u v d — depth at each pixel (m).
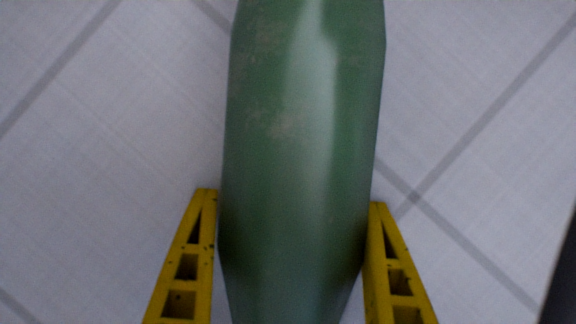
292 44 0.273
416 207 0.313
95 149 0.308
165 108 0.307
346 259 0.287
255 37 0.276
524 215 0.315
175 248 0.282
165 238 0.311
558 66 0.311
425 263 0.315
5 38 0.303
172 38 0.305
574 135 0.313
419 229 0.314
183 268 0.283
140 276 0.312
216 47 0.306
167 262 0.277
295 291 0.286
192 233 0.289
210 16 0.305
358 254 0.293
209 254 0.281
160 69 0.306
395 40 0.308
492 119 0.312
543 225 0.316
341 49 0.274
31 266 0.311
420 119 0.311
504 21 0.309
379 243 0.291
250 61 0.279
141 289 0.313
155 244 0.311
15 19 0.303
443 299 0.317
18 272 0.311
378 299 0.273
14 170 0.307
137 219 0.310
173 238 0.285
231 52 0.285
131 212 0.310
